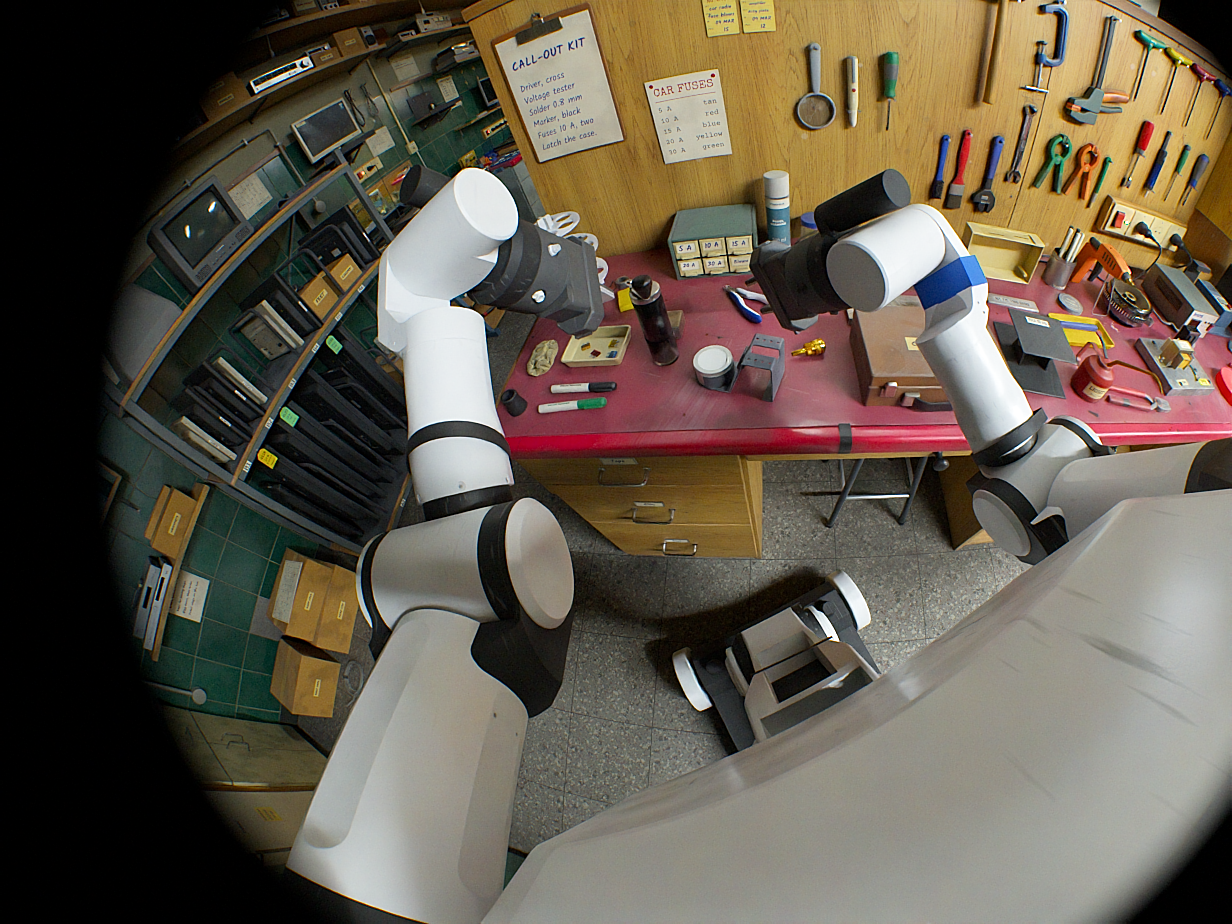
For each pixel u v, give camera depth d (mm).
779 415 603
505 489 238
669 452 617
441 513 203
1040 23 323
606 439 622
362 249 1300
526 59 490
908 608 1162
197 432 617
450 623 156
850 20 433
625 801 102
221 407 700
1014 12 326
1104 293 640
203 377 645
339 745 84
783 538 1358
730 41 494
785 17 445
